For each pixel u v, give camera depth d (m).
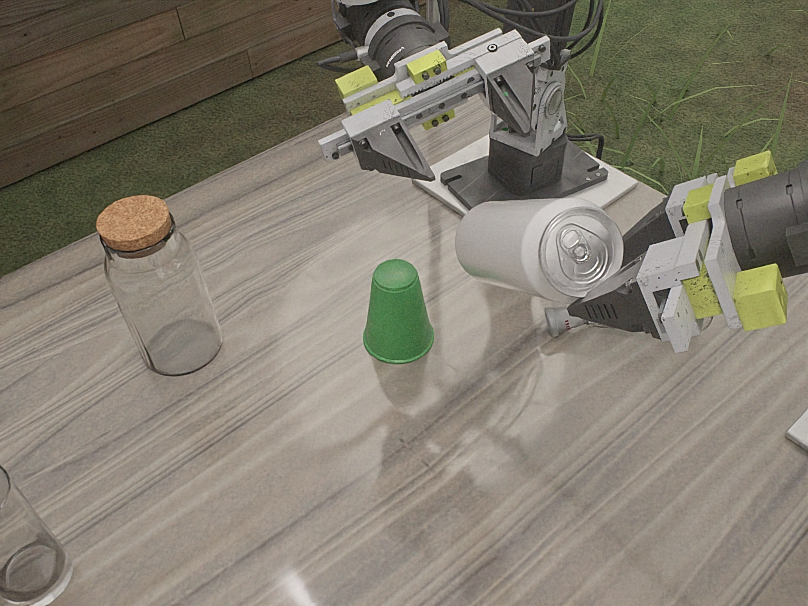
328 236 1.005
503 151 0.999
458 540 0.701
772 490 0.727
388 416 0.800
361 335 0.881
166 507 0.734
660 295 0.388
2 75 2.386
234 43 2.895
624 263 0.492
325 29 3.158
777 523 0.703
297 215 1.038
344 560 0.691
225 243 1.002
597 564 0.681
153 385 0.839
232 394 0.827
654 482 0.736
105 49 2.566
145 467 0.766
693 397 0.805
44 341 0.890
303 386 0.832
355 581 0.677
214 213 1.046
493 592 0.666
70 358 0.870
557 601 0.659
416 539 0.703
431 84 0.587
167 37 2.694
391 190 1.070
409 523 0.714
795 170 0.395
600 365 0.839
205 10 2.738
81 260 0.987
